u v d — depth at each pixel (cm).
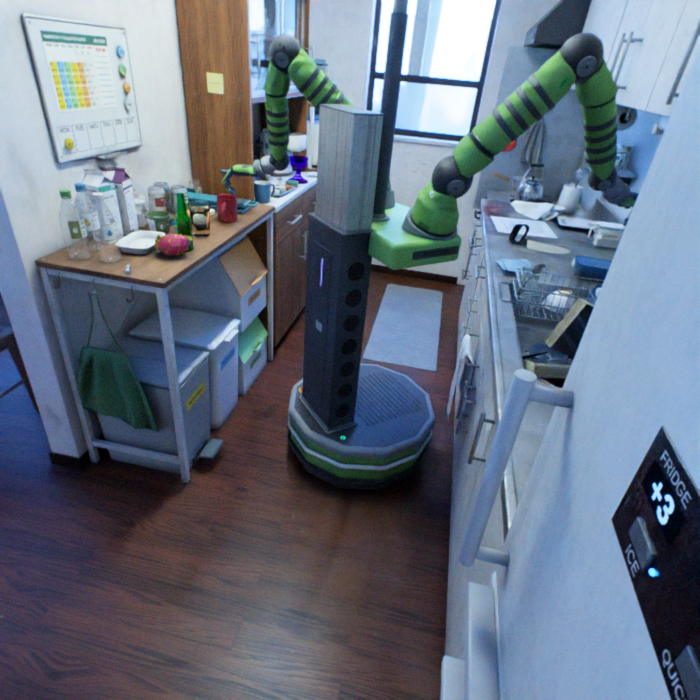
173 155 220.9
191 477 197.8
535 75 123.1
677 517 27.9
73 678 134.5
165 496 188.6
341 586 162.5
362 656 144.5
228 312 224.0
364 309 166.5
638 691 29.2
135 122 190.3
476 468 140.3
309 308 179.5
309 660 142.4
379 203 159.9
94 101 167.8
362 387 215.8
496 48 315.3
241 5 198.2
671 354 32.0
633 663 30.2
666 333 33.2
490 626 64.1
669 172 37.5
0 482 188.9
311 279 172.9
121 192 171.4
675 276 33.4
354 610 155.9
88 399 179.4
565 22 249.1
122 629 146.0
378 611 156.3
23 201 148.3
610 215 250.8
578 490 43.5
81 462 195.2
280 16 235.3
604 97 123.9
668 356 32.3
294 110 295.9
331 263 157.4
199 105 220.9
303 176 301.8
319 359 180.6
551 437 54.1
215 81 214.4
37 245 156.0
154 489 191.2
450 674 77.1
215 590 158.0
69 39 153.8
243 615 151.9
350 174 140.3
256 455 211.3
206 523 179.5
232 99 216.5
